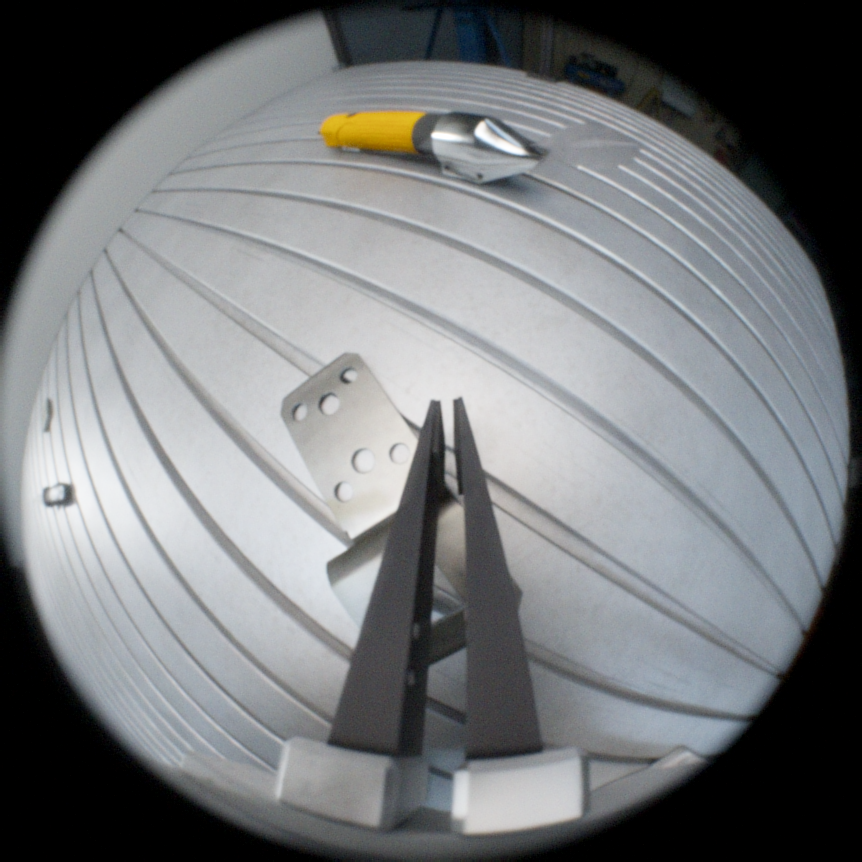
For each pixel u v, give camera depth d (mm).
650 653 102
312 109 256
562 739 96
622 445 139
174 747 98
